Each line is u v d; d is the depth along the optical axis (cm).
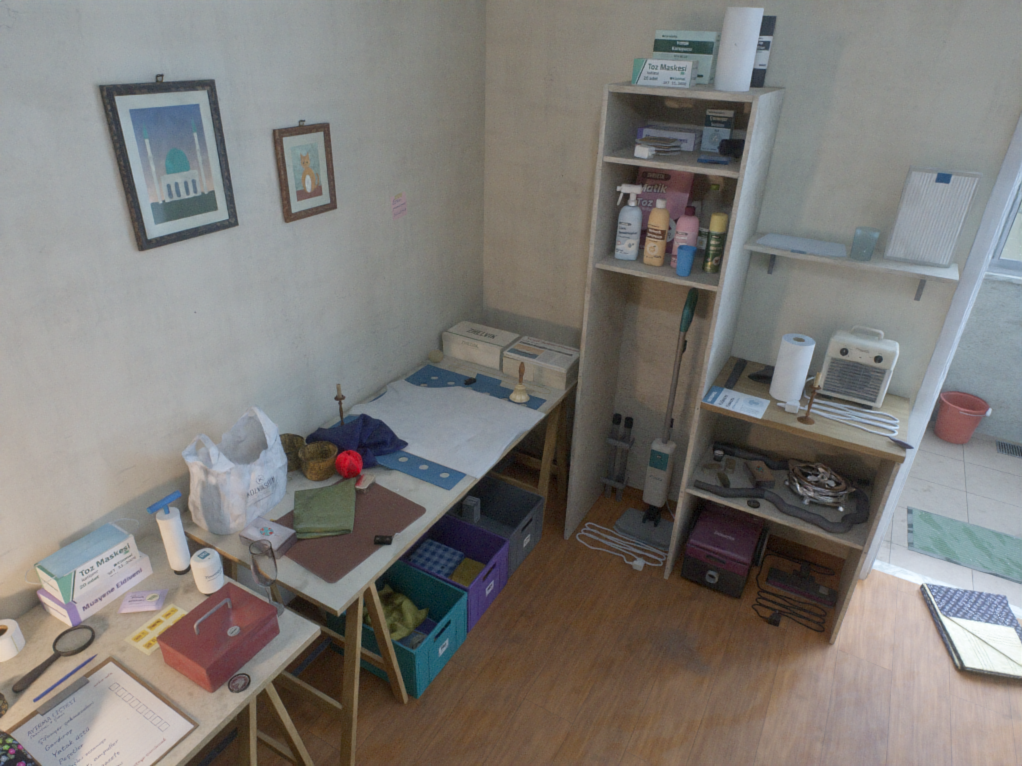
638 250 265.6
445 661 246.2
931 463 376.1
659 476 299.5
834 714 234.8
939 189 215.6
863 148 229.9
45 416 161.8
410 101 248.9
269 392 224.3
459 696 236.3
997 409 397.5
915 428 257.0
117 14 152.8
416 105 252.5
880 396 241.7
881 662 255.1
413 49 243.0
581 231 294.3
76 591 164.9
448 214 289.7
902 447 223.1
